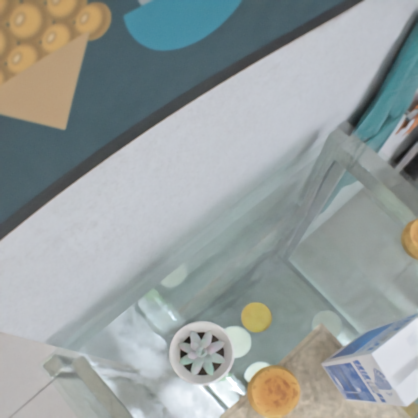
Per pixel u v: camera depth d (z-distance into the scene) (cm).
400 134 146.0
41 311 46.6
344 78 55.5
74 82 20.8
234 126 44.4
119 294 62.7
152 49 22.9
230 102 39.2
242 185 63.3
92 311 59.8
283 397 47.1
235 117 42.7
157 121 30.0
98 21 18.4
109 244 46.2
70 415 167.3
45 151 23.8
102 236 43.4
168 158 40.0
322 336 52.2
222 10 23.9
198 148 42.8
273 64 38.5
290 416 49.3
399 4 46.5
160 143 36.6
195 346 44.9
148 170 39.2
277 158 64.6
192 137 39.9
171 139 37.4
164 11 20.8
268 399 47.0
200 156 44.7
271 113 48.4
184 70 26.8
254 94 41.2
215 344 45.8
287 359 51.4
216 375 45.2
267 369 48.2
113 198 38.7
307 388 50.3
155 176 41.2
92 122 24.8
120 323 76.3
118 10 18.7
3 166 22.0
